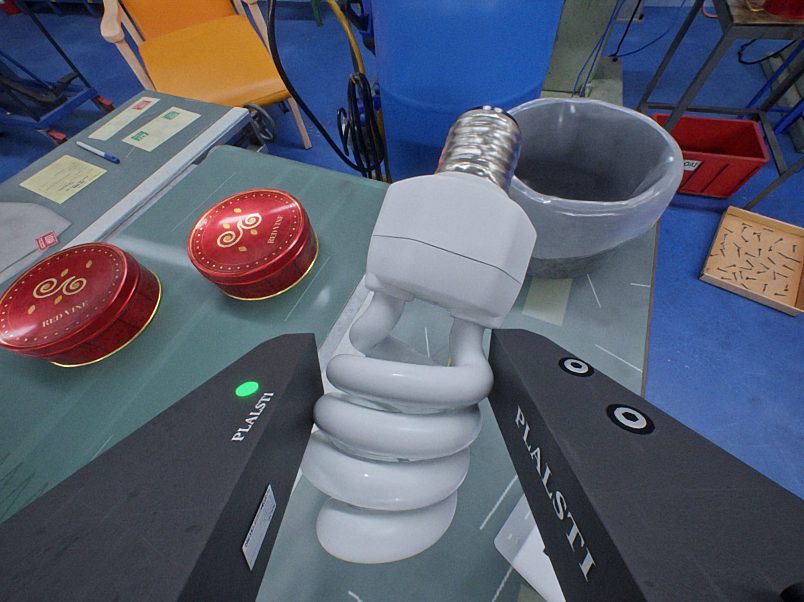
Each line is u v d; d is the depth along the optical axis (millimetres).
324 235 489
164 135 667
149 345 415
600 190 459
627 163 398
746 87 1829
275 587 274
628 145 391
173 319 433
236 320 423
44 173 630
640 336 360
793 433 945
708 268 1240
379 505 76
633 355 350
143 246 510
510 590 261
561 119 419
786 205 1376
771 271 1218
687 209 1411
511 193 328
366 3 895
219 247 415
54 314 381
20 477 344
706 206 1411
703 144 1493
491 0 641
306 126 2017
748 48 2036
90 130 704
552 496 60
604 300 387
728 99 1787
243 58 1289
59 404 383
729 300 1175
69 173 623
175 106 728
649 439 58
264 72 1280
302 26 2854
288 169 582
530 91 835
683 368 1065
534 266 396
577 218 316
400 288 96
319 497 306
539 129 426
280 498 69
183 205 554
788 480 889
